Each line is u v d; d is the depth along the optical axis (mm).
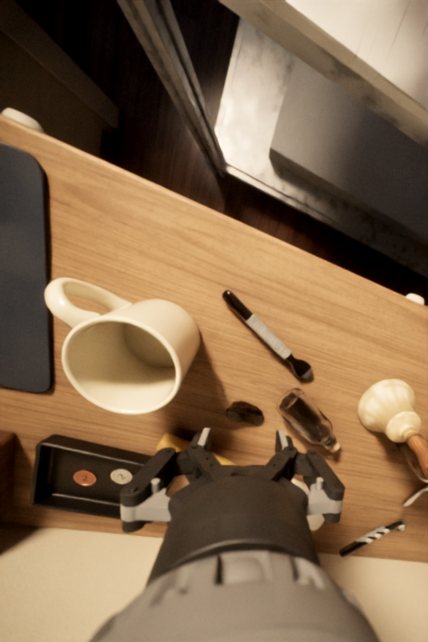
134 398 234
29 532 362
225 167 831
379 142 775
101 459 335
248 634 58
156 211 242
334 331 317
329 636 63
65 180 223
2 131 206
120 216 239
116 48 784
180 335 229
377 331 325
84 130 739
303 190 879
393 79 240
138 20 314
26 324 259
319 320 308
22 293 248
